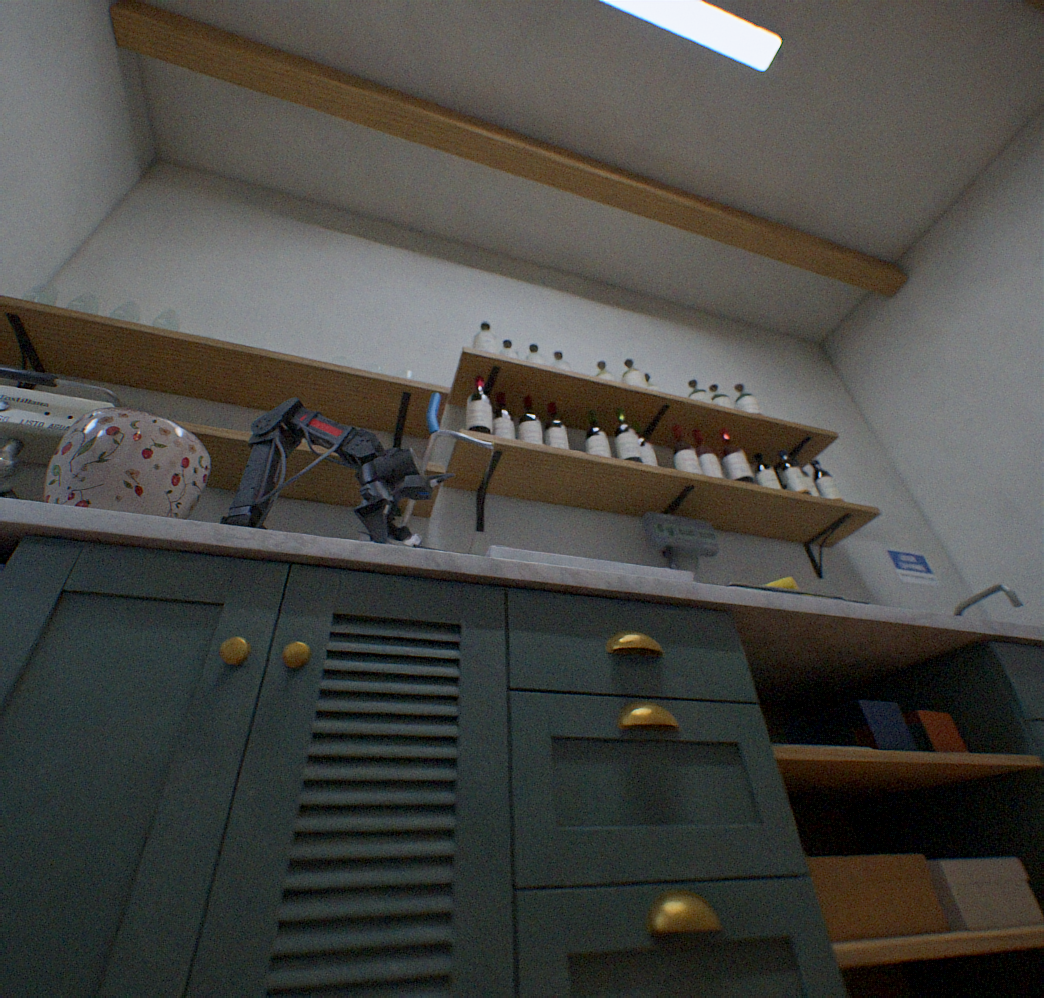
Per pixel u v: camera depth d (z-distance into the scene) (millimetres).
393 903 592
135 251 1819
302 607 748
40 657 628
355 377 1499
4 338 1351
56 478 772
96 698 622
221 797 597
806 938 697
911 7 1883
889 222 2507
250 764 623
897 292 2646
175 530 736
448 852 634
